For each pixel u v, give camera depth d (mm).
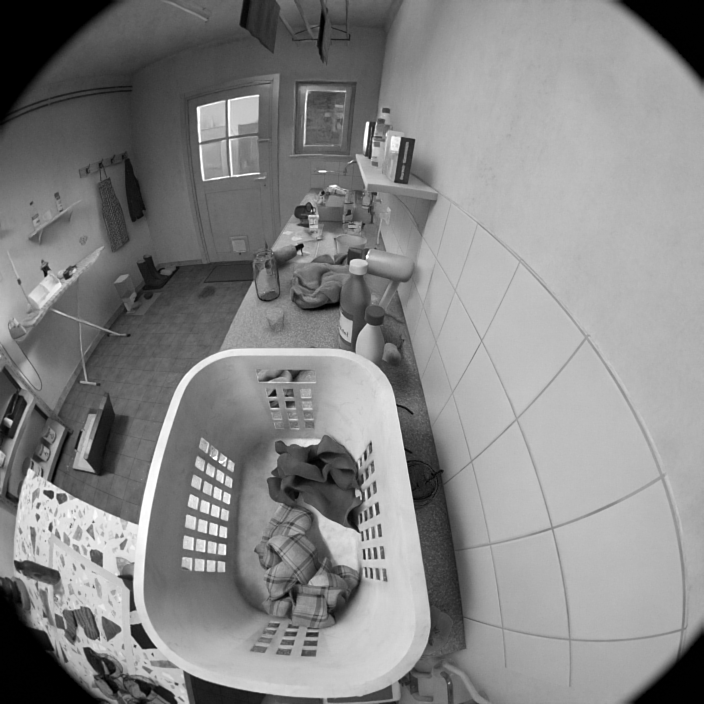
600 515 145
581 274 200
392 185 561
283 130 1887
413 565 228
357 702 310
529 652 138
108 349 1729
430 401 640
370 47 1279
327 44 707
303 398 488
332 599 288
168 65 938
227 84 1363
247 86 1451
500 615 227
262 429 528
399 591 230
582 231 188
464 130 397
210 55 1044
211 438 404
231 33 860
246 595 316
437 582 375
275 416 601
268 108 1684
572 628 108
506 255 327
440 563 403
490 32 186
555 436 230
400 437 342
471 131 372
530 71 166
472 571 337
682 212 69
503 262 336
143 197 2031
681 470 78
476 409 414
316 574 333
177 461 299
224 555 337
